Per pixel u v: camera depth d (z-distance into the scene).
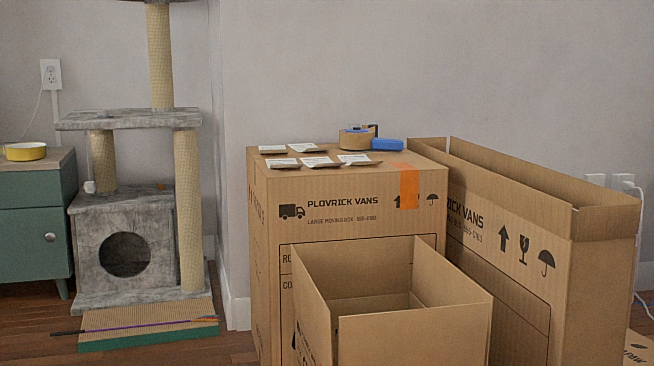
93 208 2.230
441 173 1.584
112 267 2.565
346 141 1.823
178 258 2.669
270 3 1.878
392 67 2.004
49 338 2.019
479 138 2.124
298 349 1.526
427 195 1.588
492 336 1.521
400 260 1.591
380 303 1.596
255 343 1.938
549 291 1.271
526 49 2.094
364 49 1.971
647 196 2.325
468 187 1.597
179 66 2.549
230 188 1.969
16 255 2.200
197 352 1.922
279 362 1.595
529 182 1.588
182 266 2.272
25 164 2.144
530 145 2.173
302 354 1.474
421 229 1.605
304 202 1.519
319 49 1.940
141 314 2.097
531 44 2.094
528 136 2.164
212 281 2.493
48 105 2.470
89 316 2.084
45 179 2.168
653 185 2.320
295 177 1.501
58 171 2.172
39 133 2.484
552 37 2.105
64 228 2.217
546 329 1.289
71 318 2.164
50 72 2.414
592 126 2.211
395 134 2.054
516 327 1.407
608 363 1.270
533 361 1.345
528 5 2.062
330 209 1.538
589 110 2.195
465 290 1.303
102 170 2.372
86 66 2.471
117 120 2.090
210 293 2.298
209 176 2.670
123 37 2.479
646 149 2.281
